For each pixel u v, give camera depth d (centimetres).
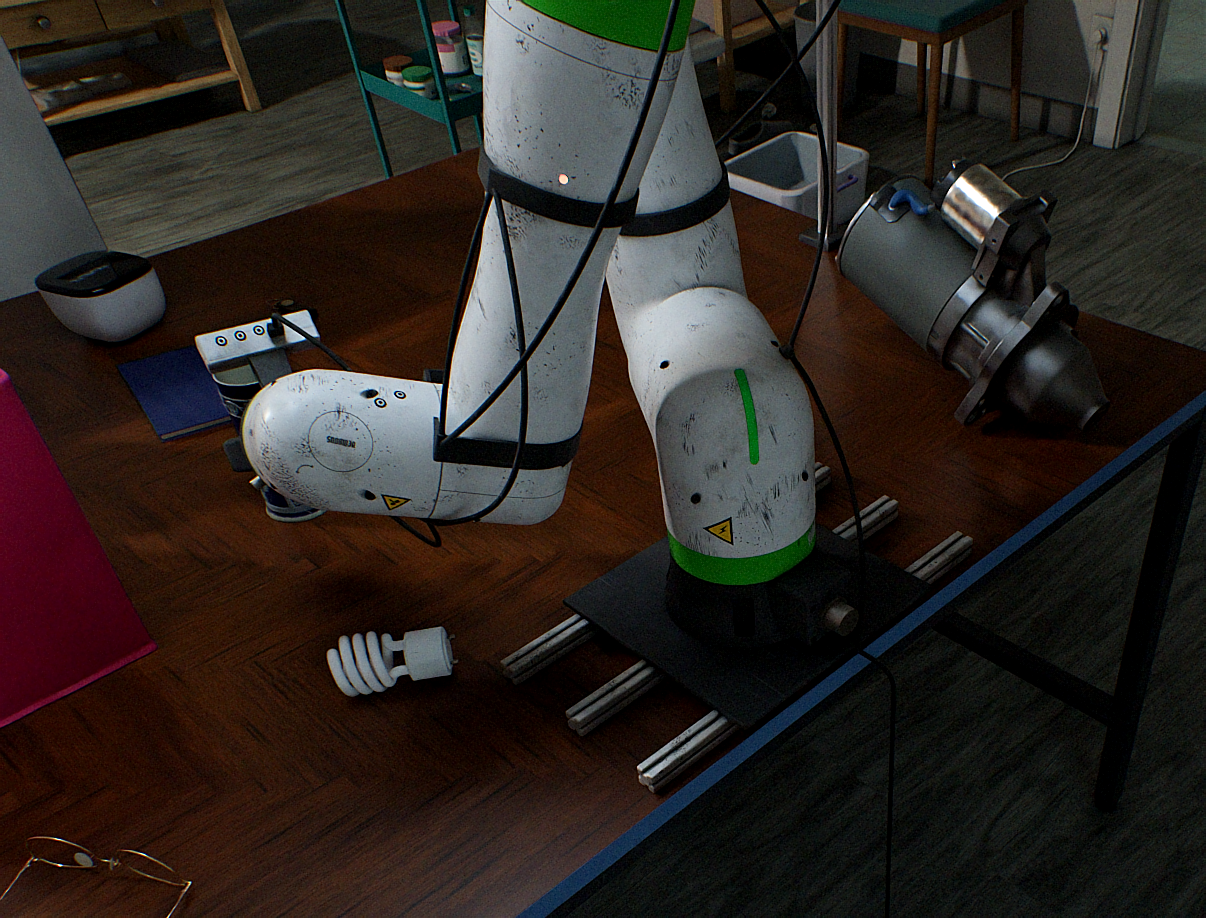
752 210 184.2
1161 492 155.6
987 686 218.7
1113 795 192.6
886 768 205.3
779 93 448.8
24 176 173.6
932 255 132.9
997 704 215.2
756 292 164.9
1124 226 352.6
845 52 381.7
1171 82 428.2
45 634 108.1
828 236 173.5
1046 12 387.9
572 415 92.6
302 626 117.7
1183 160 381.8
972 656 224.7
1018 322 129.2
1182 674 218.5
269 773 103.6
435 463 90.5
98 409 148.8
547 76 76.0
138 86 435.5
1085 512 255.5
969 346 132.6
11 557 103.3
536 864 94.8
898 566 119.8
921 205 132.1
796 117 431.1
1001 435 136.0
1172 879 186.3
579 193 80.8
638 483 133.0
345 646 106.8
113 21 413.3
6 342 161.3
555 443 92.8
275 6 541.7
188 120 447.0
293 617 118.7
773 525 101.1
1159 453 269.6
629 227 102.3
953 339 133.5
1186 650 223.0
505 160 80.5
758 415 94.0
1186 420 143.0
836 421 140.2
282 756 105.0
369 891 93.9
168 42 459.7
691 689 104.7
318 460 87.1
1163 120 405.4
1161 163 381.6
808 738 211.4
